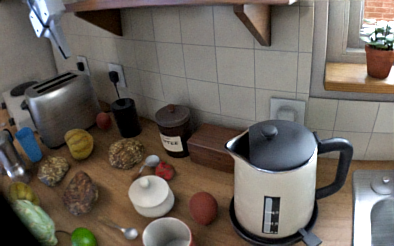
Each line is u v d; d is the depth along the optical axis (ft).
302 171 0.827
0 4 1.753
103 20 1.770
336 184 1.079
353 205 1.115
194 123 1.998
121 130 1.832
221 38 1.667
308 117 1.610
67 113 1.591
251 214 0.888
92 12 1.635
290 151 0.877
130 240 0.798
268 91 1.657
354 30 1.812
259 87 1.672
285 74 1.580
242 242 0.920
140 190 1.030
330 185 1.115
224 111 1.839
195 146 1.562
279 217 0.841
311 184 0.896
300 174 0.823
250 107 1.745
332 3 1.689
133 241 0.798
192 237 0.733
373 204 1.082
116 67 2.155
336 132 1.569
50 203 0.806
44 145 1.395
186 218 1.071
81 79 1.828
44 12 0.911
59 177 1.057
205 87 1.835
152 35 1.887
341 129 1.550
